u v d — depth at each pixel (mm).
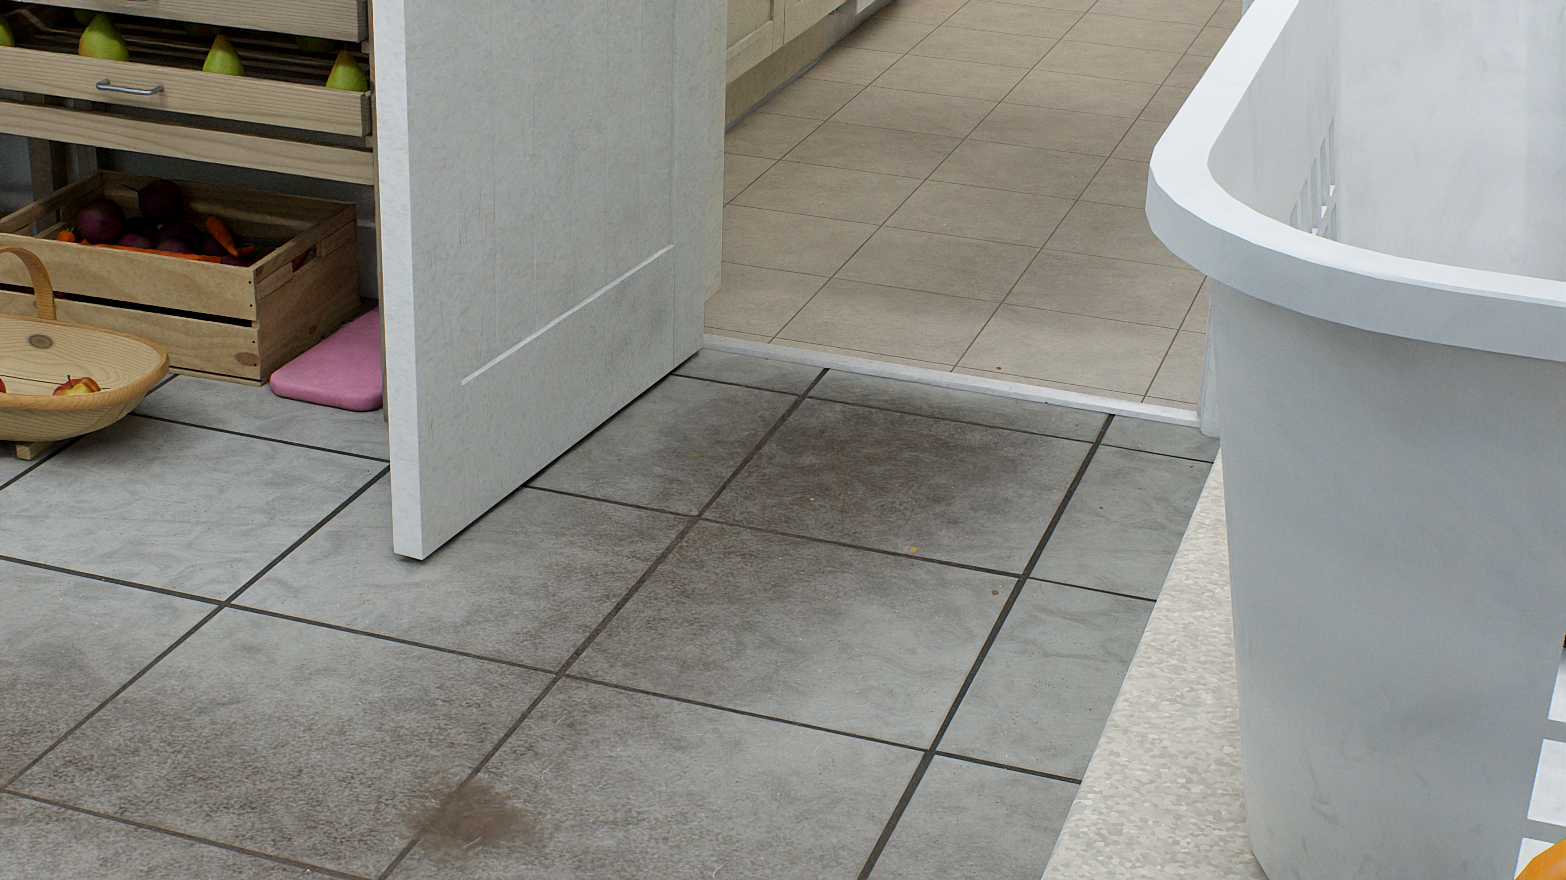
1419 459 684
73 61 3300
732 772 2550
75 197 3756
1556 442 665
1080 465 3330
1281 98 898
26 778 2484
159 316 3493
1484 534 688
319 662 2740
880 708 2686
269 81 3213
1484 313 634
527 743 2585
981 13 5813
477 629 2828
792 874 2376
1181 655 989
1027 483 3264
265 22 3171
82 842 2383
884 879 2372
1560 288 636
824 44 5355
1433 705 726
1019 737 2635
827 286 3966
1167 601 1034
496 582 2942
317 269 3611
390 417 2898
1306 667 754
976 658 2805
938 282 4002
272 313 3489
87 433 3322
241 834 2402
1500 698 716
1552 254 1156
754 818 2468
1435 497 688
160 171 3893
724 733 2624
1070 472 3303
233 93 3231
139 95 3284
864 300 3910
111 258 3478
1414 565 703
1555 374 654
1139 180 4578
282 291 3510
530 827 2438
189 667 2719
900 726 2650
